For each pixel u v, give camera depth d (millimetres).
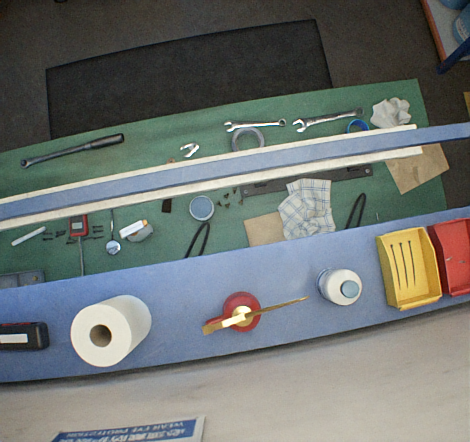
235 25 2638
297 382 851
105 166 1782
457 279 1108
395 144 928
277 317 1106
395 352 908
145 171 954
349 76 2622
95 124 2597
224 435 643
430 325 1068
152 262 1761
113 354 873
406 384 699
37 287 1109
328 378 835
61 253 1762
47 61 2626
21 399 1000
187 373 1082
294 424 638
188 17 2641
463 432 466
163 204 1761
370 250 1116
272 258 1114
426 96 2617
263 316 1106
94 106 2604
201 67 2617
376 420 584
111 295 1108
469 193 2584
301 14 2644
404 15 2649
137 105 2604
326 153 927
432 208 1775
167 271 1112
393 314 1107
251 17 2642
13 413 877
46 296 1107
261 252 1115
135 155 1784
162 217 1771
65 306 1106
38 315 1105
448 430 486
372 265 1113
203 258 1114
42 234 1766
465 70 2630
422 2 2551
